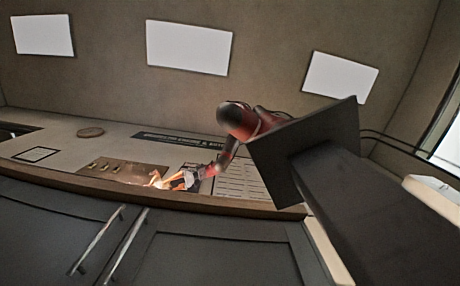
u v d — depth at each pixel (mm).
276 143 266
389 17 1539
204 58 1772
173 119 2170
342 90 1934
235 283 270
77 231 299
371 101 2035
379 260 97
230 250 332
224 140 2179
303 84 1908
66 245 266
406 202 119
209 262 300
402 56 1736
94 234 303
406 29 1581
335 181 181
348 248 122
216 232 363
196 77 1910
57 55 1701
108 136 1686
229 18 1616
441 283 65
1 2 1359
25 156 1057
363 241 114
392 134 2100
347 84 1896
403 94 1973
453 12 1232
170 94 2006
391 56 1747
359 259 106
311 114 243
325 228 188
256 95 2016
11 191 328
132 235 283
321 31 1658
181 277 265
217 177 1311
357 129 253
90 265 242
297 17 1601
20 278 188
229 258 315
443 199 693
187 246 325
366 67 1790
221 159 784
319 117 244
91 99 2020
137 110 2104
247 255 326
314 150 254
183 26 1616
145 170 1207
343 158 207
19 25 1487
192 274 274
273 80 1926
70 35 1606
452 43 1294
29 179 372
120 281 233
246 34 1690
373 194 143
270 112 600
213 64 1804
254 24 1642
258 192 1206
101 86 1941
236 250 334
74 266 208
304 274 293
